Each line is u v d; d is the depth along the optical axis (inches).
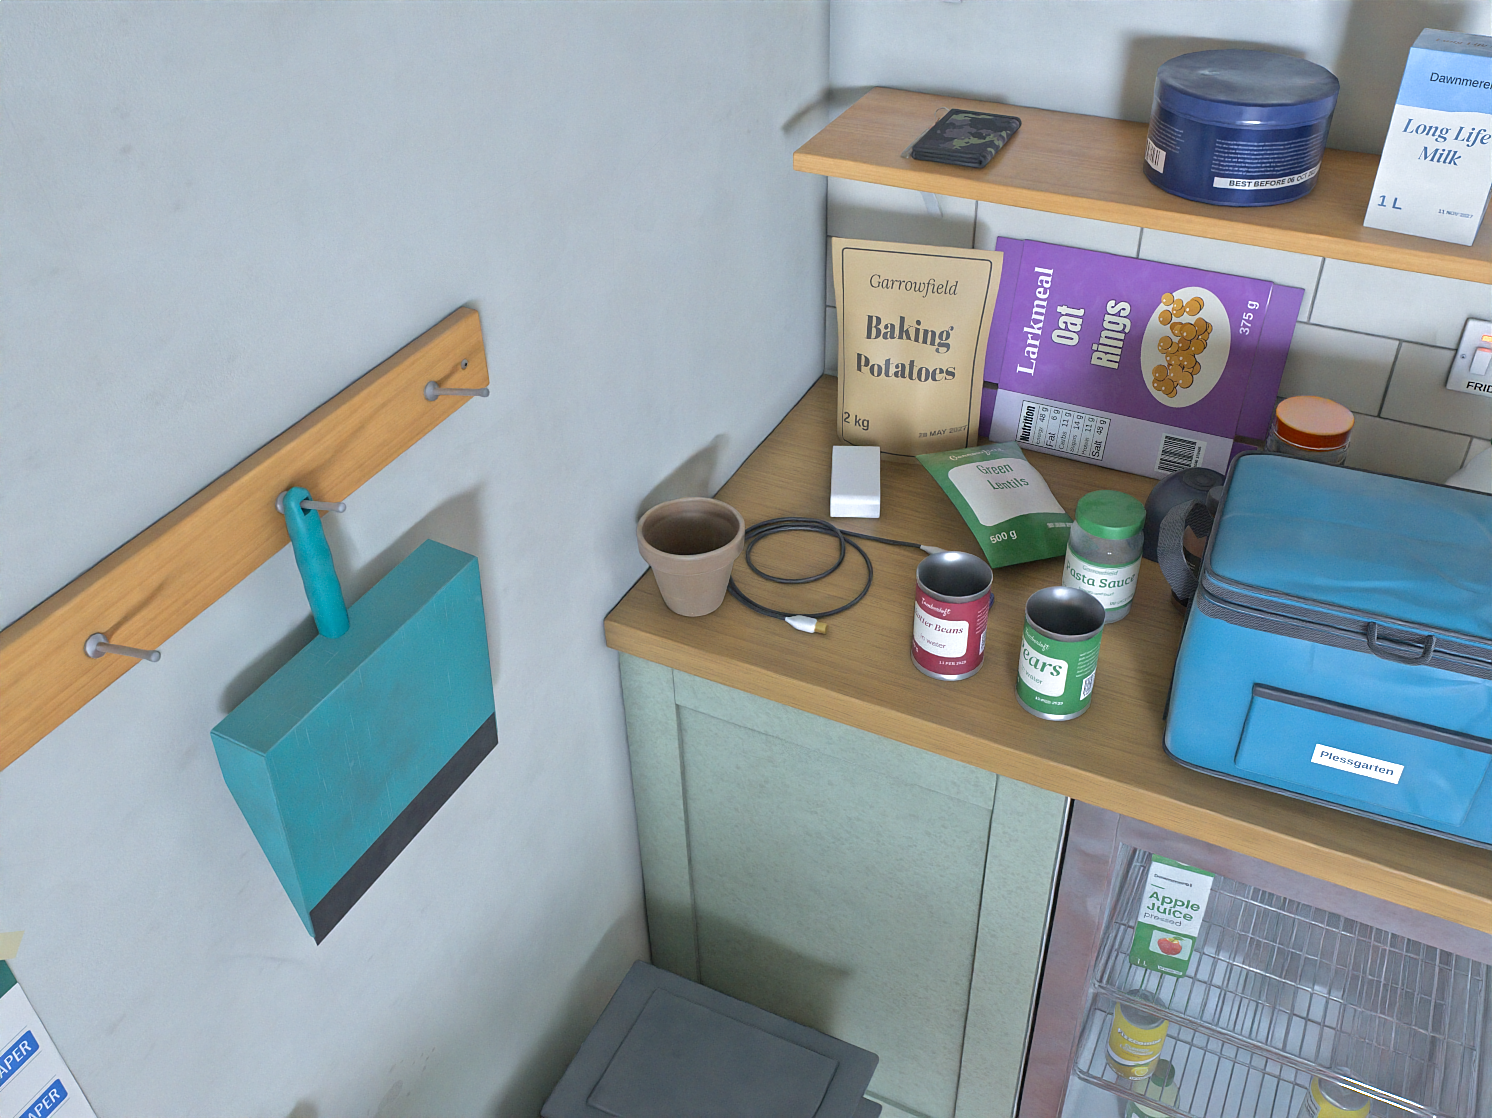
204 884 39.41
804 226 66.65
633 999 62.72
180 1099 40.93
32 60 28.09
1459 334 57.94
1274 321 60.63
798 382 71.24
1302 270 59.41
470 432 45.61
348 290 38.45
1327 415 57.89
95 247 30.60
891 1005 66.01
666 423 58.61
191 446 34.68
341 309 38.39
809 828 61.13
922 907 60.64
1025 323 65.51
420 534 44.54
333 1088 48.39
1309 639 44.26
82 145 29.64
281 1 33.59
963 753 52.38
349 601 42.10
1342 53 54.26
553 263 47.51
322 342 38.04
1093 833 53.02
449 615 42.06
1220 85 51.18
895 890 60.83
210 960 40.53
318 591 38.20
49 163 29.04
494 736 47.39
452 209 41.71
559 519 52.46
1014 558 59.05
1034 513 60.29
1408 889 46.31
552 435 50.40
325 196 36.68
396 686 40.57
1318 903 49.81
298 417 37.94
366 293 39.16
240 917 41.27
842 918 63.83
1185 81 51.63
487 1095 59.72
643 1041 60.75
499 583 49.72
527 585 51.56
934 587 54.75
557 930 61.86
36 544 31.22
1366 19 53.21
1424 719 44.07
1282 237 50.21
